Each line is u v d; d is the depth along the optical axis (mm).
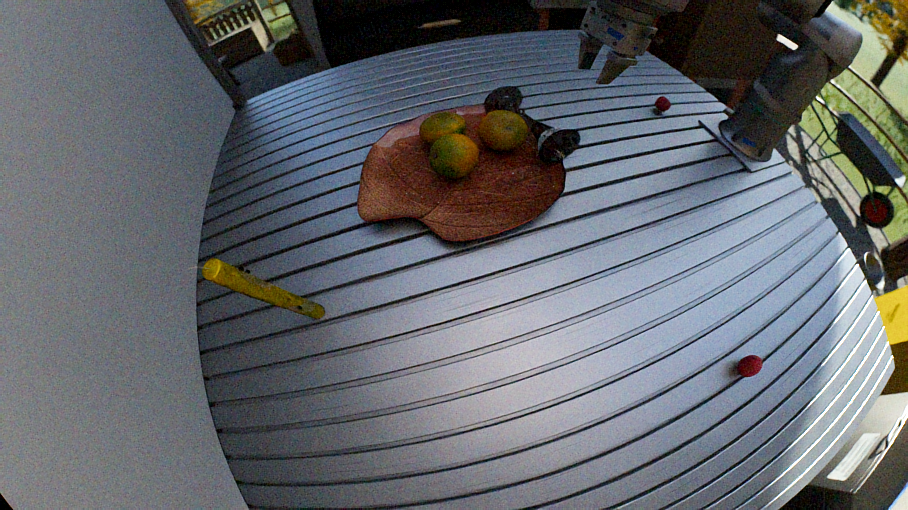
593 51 313
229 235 459
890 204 950
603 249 415
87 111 172
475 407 323
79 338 142
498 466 283
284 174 528
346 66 737
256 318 383
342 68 732
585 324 366
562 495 256
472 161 430
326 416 317
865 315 303
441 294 395
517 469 280
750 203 446
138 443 147
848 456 266
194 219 455
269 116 638
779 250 408
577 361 344
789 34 243
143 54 267
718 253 402
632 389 320
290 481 262
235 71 2773
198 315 385
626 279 392
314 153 543
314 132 578
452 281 403
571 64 677
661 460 266
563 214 446
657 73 669
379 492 264
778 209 437
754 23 860
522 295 390
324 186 496
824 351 294
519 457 288
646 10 204
